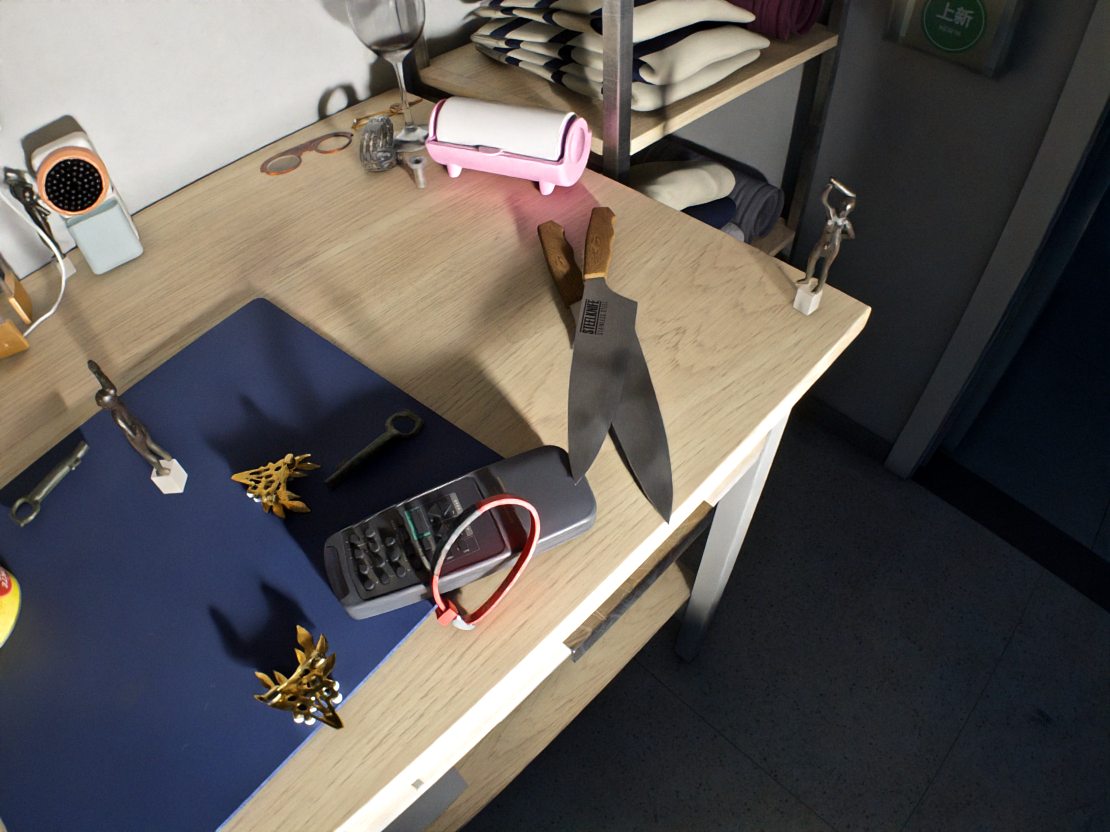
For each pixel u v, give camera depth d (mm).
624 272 575
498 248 607
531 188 671
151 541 418
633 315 520
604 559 401
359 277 592
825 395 1425
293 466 442
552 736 847
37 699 346
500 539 386
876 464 1397
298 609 384
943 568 1226
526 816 1001
